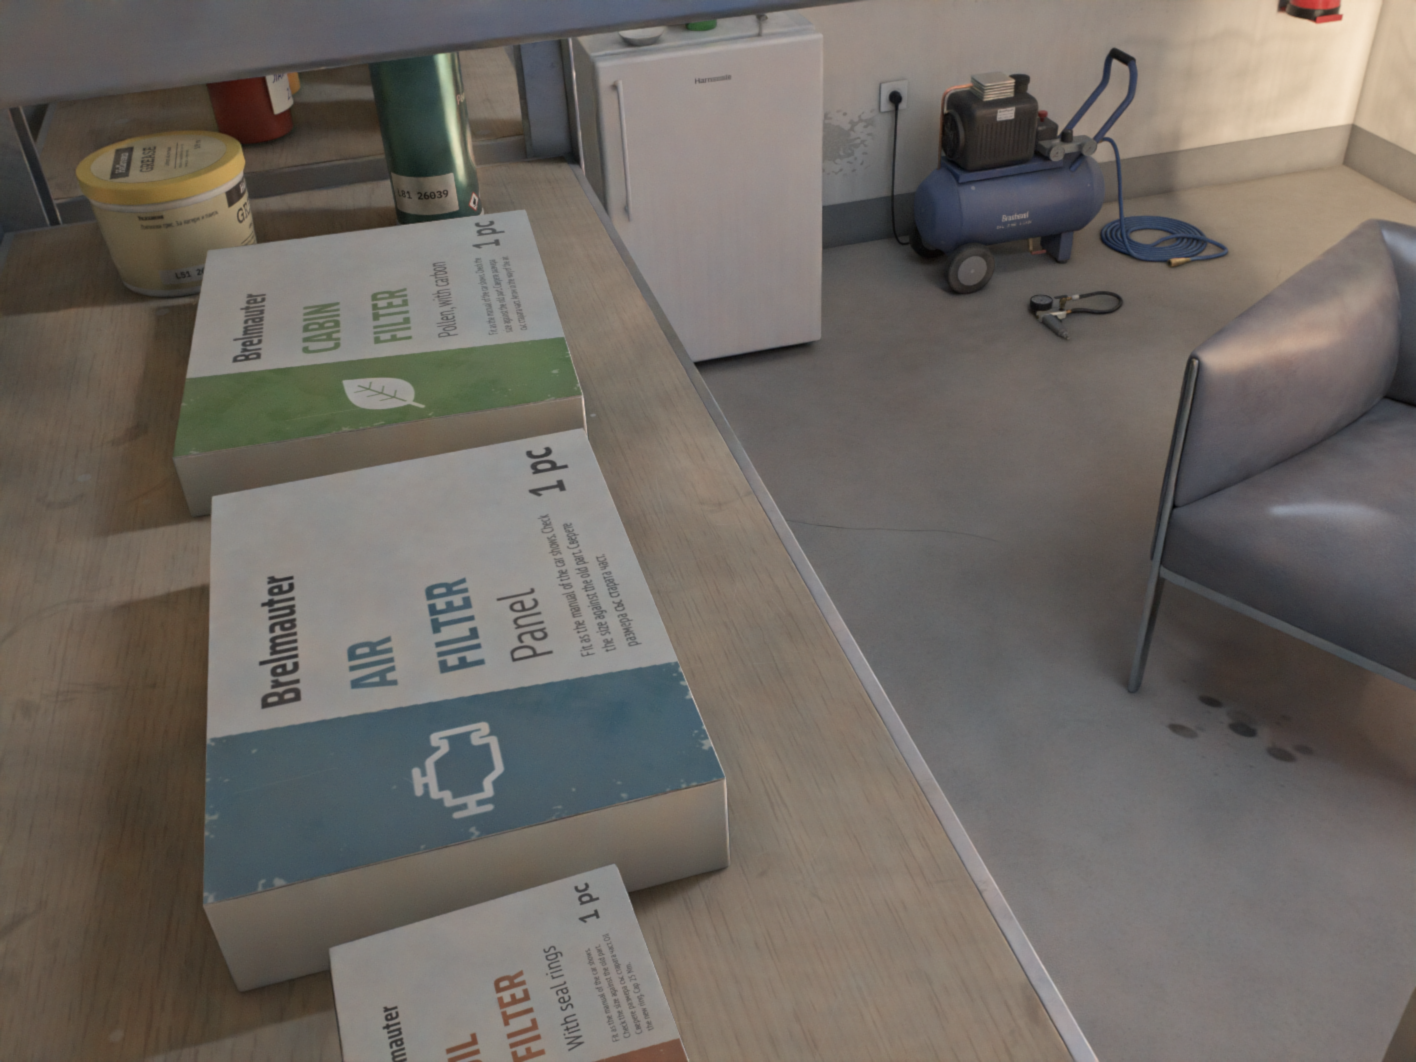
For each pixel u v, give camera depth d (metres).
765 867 0.506
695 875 0.504
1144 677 2.574
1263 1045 1.945
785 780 0.541
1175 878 2.190
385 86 0.925
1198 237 4.091
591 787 0.477
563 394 0.720
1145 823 2.285
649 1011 0.338
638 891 0.499
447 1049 0.332
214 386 0.743
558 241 0.972
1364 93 4.396
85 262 0.976
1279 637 2.650
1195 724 2.468
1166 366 3.516
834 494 3.108
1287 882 2.175
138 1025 0.462
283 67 0.087
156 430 0.781
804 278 3.500
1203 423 2.175
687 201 3.287
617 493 0.710
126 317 0.901
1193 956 2.070
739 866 0.507
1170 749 2.421
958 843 0.512
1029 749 2.435
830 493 3.112
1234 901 2.149
